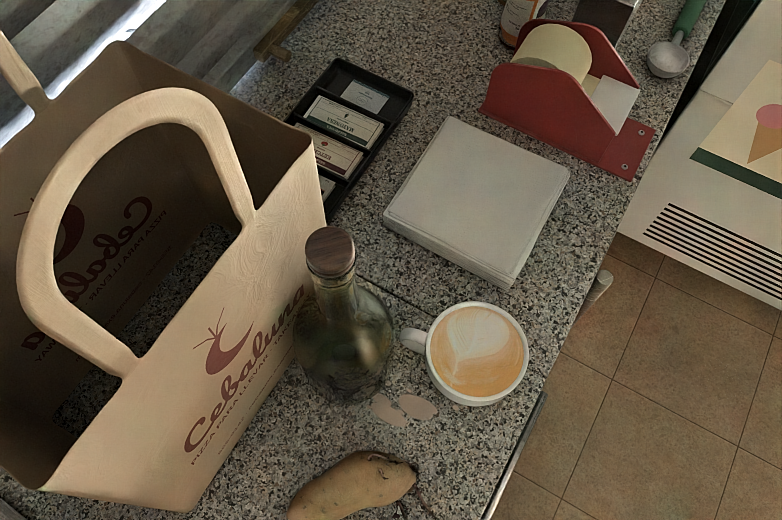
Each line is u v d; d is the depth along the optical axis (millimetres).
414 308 665
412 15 850
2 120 535
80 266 538
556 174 707
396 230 699
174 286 670
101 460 365
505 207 688
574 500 1446
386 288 674
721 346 1616
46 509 571
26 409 565
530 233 674
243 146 491
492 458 599
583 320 1640
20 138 418
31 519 567
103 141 239
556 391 1556
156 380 379
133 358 341
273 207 412
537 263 691
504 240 670
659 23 853
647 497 1452
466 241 668
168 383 396
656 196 1477
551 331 656
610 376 1576
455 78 803
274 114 772
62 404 613
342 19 844
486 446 604
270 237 432
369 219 710
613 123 702
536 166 712
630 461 1486
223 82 756
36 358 545
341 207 717
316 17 845
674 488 1462
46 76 554
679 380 1575
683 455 1495
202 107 286
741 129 1199
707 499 1453
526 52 691
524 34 747
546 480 1464
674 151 1333
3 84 519
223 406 514
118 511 572
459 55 821
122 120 243
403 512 559
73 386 618
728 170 1298
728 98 1158
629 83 725
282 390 623
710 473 1478
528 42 704
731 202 1367
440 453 600
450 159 714
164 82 470
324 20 843
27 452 398
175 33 664
